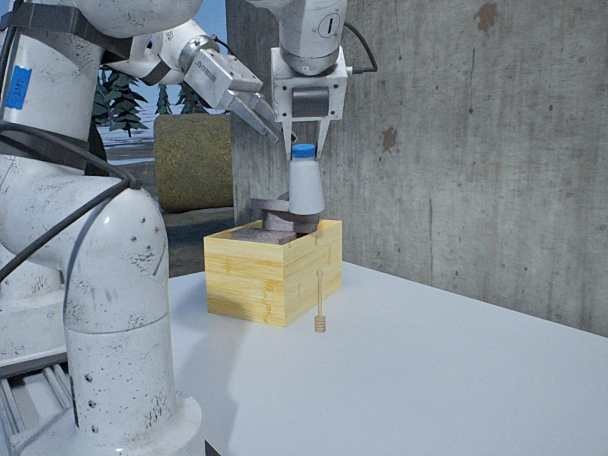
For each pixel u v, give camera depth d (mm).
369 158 1263
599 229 844
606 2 792
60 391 629
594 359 737
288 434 566
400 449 537
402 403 627
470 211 1044
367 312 941
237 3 1668
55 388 638
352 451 535
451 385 669
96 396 368
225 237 975
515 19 914
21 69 413
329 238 1012
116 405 370
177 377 702
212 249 918
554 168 892
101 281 348
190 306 988
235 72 819
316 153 804
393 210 1220
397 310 949
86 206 330
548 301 933
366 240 1312
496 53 952
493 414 600
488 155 994
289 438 559
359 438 557
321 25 560
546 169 904
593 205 847
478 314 922
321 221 1081
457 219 1073
